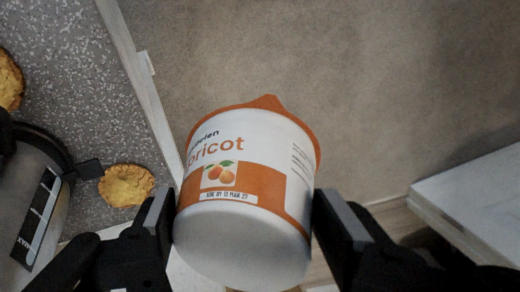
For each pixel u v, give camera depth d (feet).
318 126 4.341
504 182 4.123
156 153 1.207
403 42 3.657
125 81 1.043
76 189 1.332
